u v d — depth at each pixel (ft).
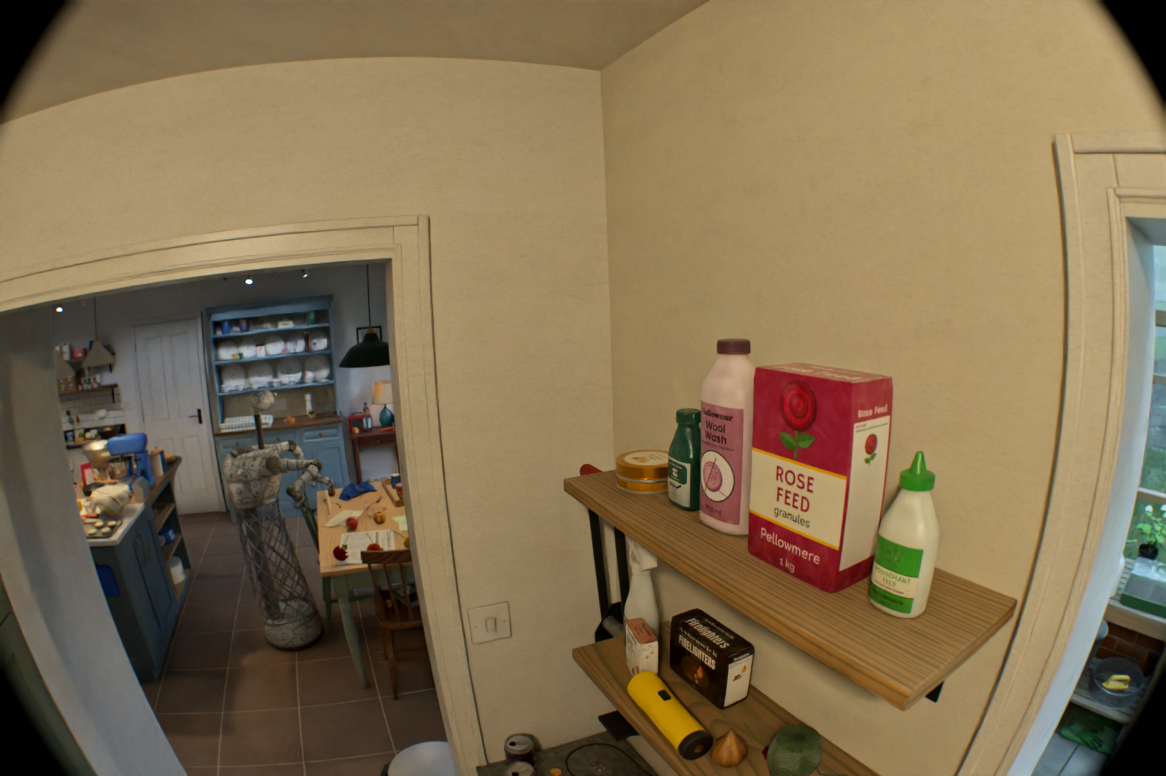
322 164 2.936
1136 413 1.172
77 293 2.337
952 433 1.664
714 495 2.240
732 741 2.109
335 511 10.724
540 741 4.052
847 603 1.599
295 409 17.753
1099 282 1.073
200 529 15.208
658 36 2.893
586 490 2.828
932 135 1.558
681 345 3.115
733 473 2.150
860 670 1.281
